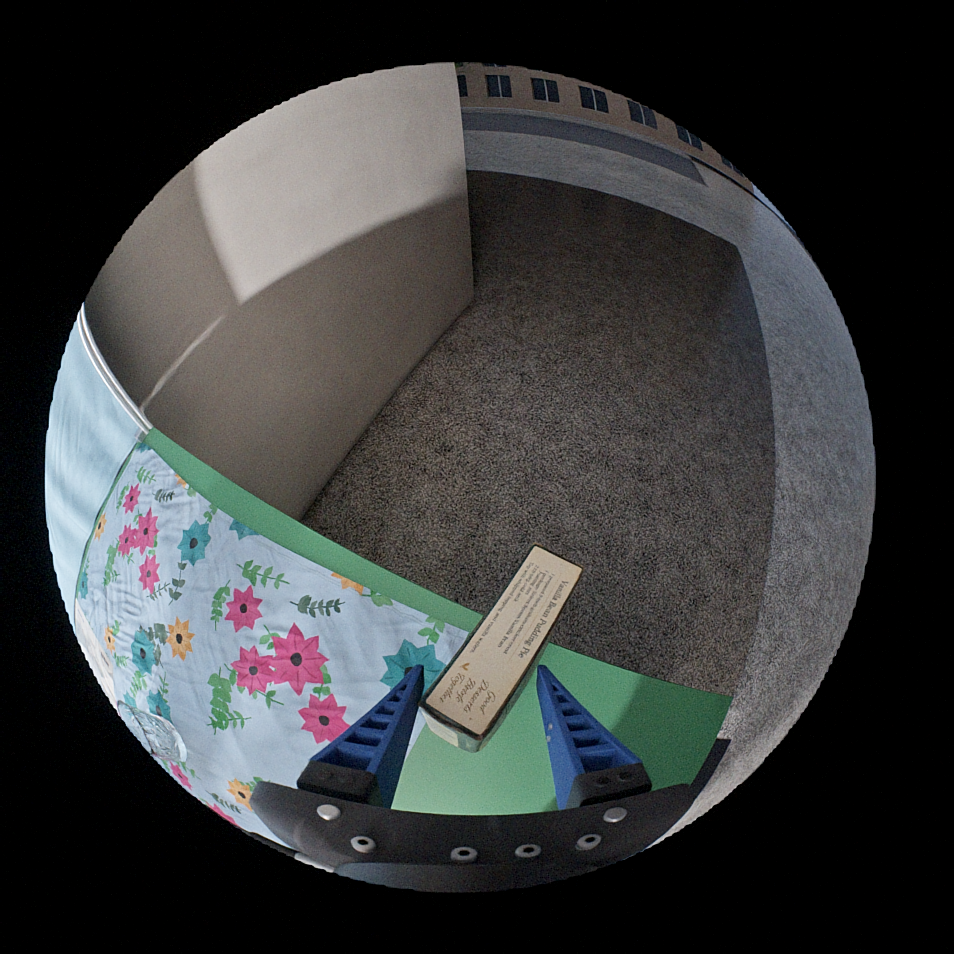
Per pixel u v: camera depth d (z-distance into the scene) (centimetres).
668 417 148.9
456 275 165.9
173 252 50.5
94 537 41.6
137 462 48.2
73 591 35.3
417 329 157.6
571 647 109.2
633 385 158.3
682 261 219.2
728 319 184.4
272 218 70.1
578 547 125.1
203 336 70.6
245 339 83.1
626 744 27.5
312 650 34.2
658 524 126.5
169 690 30.6
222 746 27.9
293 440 116.9
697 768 24.0
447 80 75.9
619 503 131.7
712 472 134.7
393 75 55.8
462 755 28.7
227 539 40.6
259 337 87.2
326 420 128.7
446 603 36.2
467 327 181.8
